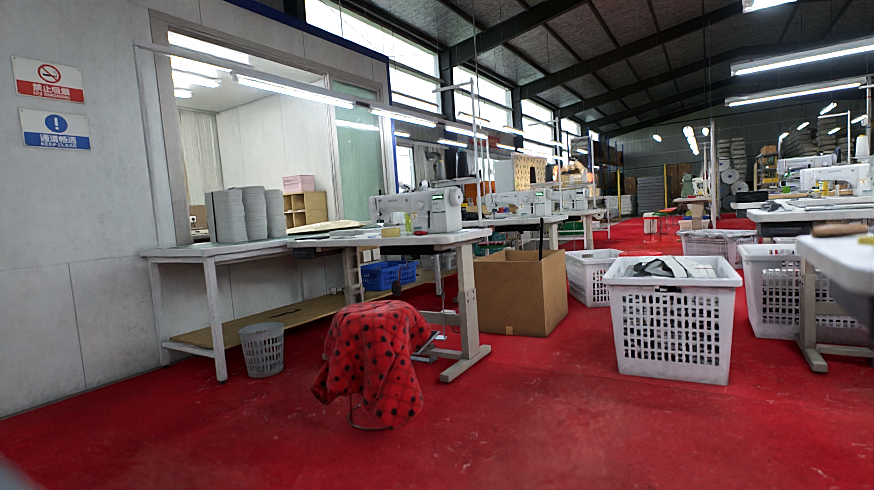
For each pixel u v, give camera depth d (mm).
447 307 3909
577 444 1580
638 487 1324
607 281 2111
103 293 2579
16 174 2264
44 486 1559
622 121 27804
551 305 2981
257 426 1898
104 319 2581
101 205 2578
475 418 1828
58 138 2409
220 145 6654
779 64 3656
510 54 13583
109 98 2622
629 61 16466
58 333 2399
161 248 2610
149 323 2787
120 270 2655
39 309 2332
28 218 2301
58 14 2422
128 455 1732
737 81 21438
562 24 12179
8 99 2243
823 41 15733
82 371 2487
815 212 1943
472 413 1874
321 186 5579
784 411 1705
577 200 4802
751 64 3745
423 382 2250
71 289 2451
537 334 2864
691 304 2043
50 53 2390
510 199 3825
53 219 2389
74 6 2484
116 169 2647
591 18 12183
